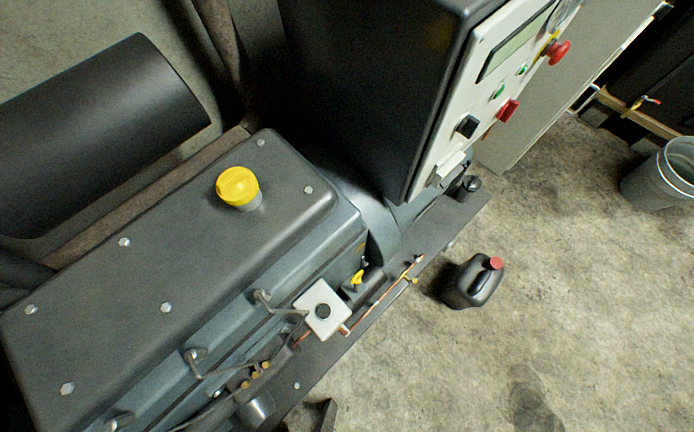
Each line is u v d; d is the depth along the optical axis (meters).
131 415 0.383
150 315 0.381
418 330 1.150
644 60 1.205
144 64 0.368
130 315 0.382
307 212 0.438
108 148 0.371
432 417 1.034
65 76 0.353
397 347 1.128
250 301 0.448
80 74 0.353
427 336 1.140
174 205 0.445
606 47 0.789
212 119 0.710
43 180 0.346
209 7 0.439
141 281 0.399
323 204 0.445
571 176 1.407
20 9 0.381
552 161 1.443
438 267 1.248
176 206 0.444
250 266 0.409
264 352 0.563
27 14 0.388
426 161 0.443
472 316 1.165
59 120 0.339
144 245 0.420
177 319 0.380
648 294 1.181
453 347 1.122
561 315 1.158
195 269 0.404
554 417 1.024
